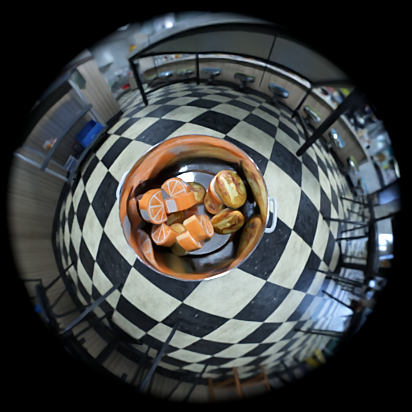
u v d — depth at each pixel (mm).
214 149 321
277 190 480
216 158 363
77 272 312
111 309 279
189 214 450
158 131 579
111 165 530
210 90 851
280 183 490
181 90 878
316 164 559
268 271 391
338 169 620
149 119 639
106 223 441
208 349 220
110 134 652
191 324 315
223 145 286
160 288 377
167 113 647
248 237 267
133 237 241
